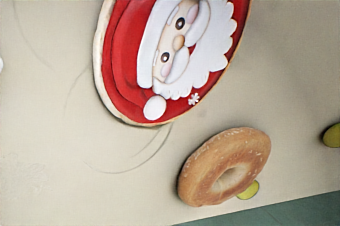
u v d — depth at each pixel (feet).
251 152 0.601
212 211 0.946
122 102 0.459
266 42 0.488
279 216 2.737
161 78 0.441
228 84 0.537
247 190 0.785
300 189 1.003
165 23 0.366
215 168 0.603
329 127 0.730
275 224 2.642
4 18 0.353
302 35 0.497
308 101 0.641
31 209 0.668
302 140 0.760
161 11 0.353
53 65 0.417
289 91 0.598
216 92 0.545
